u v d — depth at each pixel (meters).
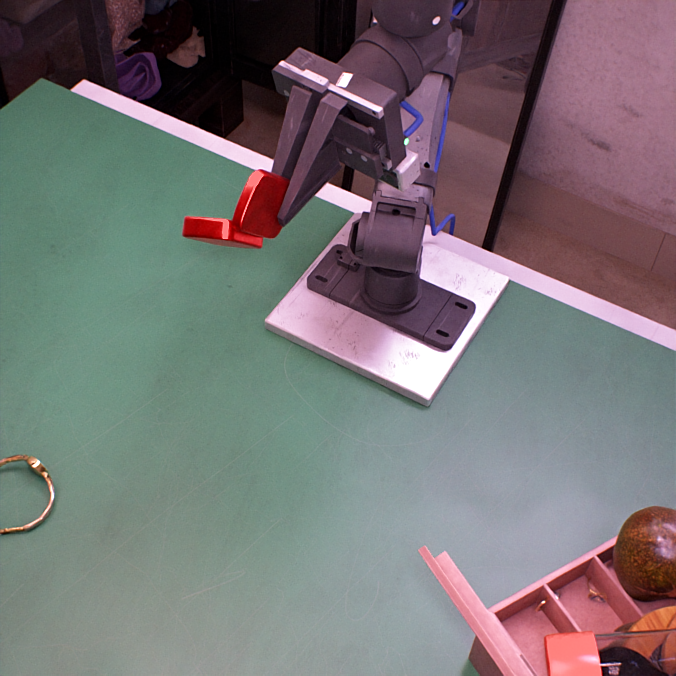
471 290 1.193
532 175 2.231
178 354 1.139
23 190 1.298
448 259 1.224
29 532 0.995
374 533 1.006
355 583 0.972
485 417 1.099
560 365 1.147
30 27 1.825
